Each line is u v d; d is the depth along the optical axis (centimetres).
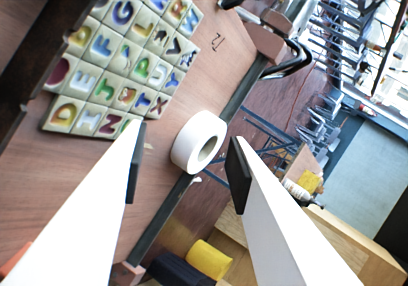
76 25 42.6
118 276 105.5
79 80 53.8
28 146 53.1
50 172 60.3
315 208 780.3
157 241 461.2
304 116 837.9
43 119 52.4
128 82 63.7
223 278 674.1
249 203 10.3
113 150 9.4
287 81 565.0
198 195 499.2
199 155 101.6
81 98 56.1
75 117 57.2
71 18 42.5
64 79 51.1
